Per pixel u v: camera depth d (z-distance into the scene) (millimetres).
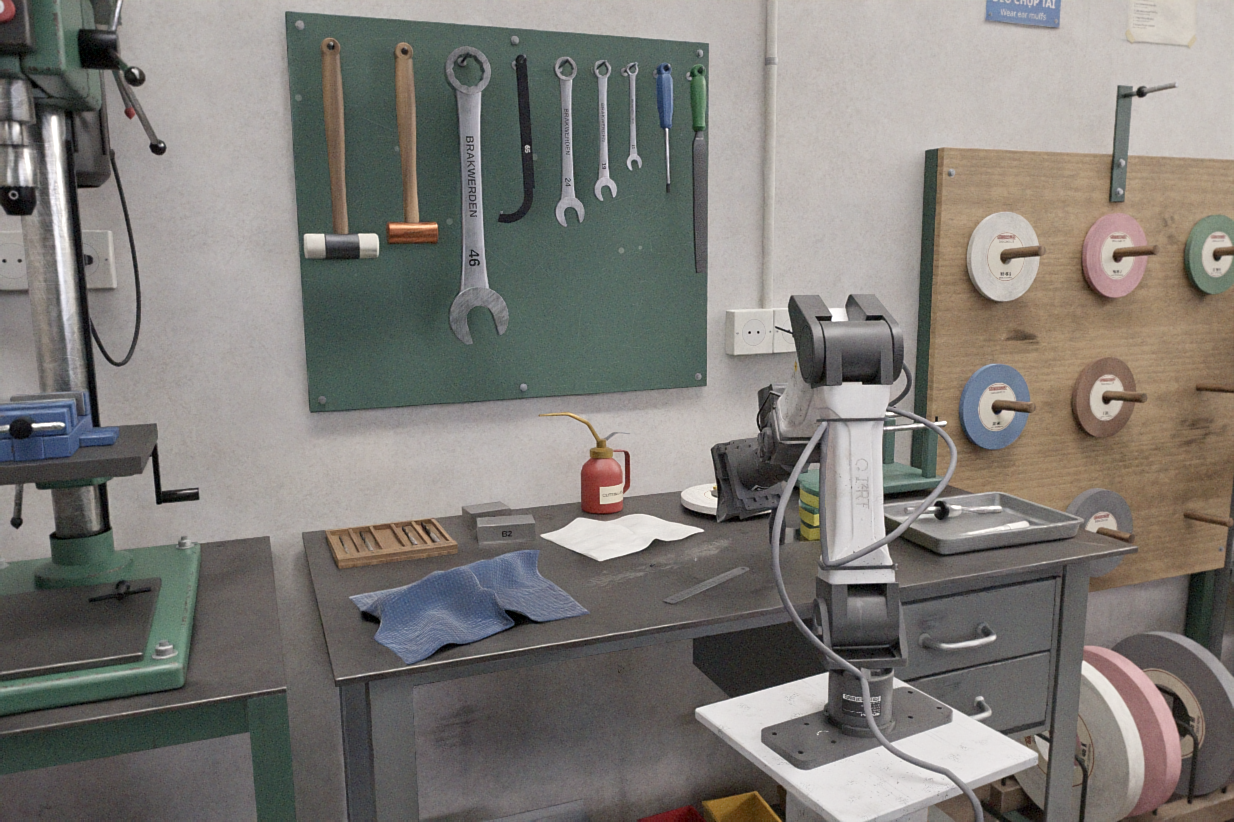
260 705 993
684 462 1810
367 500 1601
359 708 1587
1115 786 1847
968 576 1323
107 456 1018
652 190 1685
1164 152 2137
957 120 1918
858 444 921
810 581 1305
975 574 1328
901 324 1944
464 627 1145
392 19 1483
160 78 1393
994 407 1962
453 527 1580
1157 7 2064
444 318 1585
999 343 1964
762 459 1199
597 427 1734
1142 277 2084
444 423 1629
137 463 1018
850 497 921
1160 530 2229
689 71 1676
